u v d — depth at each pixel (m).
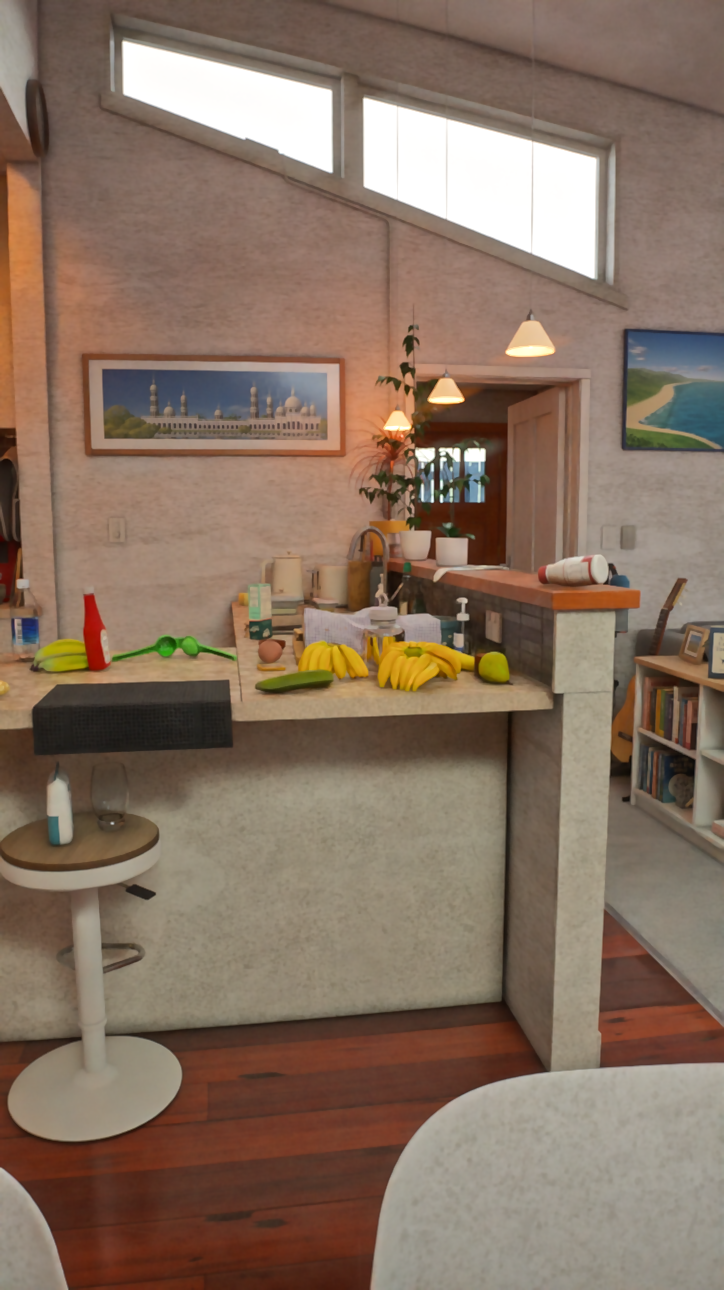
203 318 4.045
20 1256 0.603
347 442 4.223
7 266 4.300
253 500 4.190
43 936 2.091
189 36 3.912
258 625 2.762
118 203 3.920
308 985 2.213
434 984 2.267
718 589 4.626
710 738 3.369
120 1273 1.436
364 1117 1.846
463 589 2.597
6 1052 2.072
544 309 4.286
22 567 4.062
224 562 4.208
